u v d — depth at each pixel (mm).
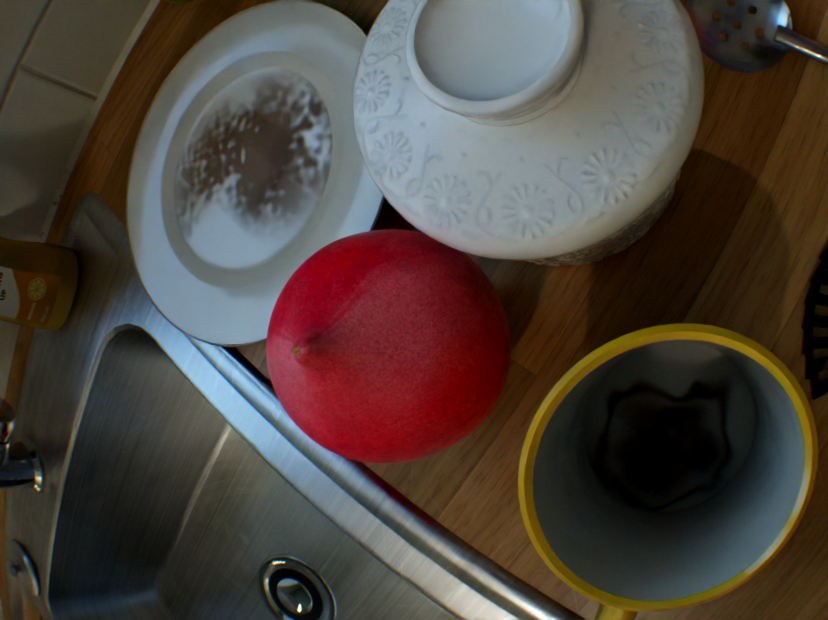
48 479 353
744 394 201
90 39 353
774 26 220
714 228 223
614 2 158
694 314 221
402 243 185
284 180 295
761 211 217
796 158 214
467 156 165
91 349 343
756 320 211
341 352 160
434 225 170
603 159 153
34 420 368
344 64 287
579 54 142
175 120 331
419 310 168
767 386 153
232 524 478
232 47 322
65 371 354
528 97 142
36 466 351
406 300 169
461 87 151
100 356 342
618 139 152
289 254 284
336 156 284
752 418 198
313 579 438
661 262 229
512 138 161
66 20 325
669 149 150
